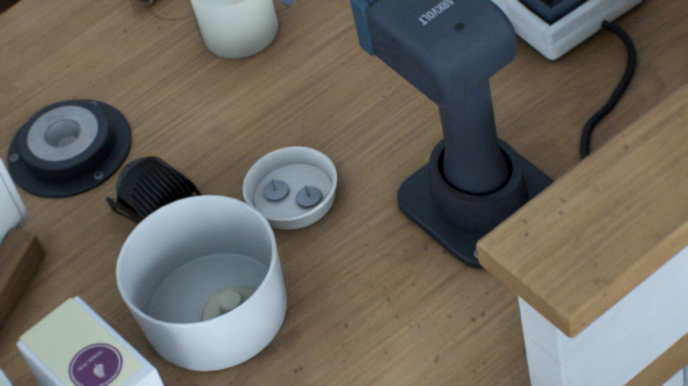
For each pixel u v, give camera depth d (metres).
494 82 1.258
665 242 0.964
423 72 1.047
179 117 1.287
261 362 1.135
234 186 1.235
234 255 1.190
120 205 1.206
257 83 1.296
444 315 1.135
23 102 1.323
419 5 1.059
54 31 1.368
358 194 1.212
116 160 1.266
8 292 1.185
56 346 1.076
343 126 1.254
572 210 0.987
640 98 1.225
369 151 1.235
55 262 1.217
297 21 1.331
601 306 0.955
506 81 1.256
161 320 1.165
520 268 0.968
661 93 1.225
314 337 1.141
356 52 1.300
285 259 1.186
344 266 1.174
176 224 1.164
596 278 0.955
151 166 1.207
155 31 1.349
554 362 1.012
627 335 1.040
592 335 1.010
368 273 1.167
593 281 0.954
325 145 1.246
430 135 1.235
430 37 1.043
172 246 1.175
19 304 1.199
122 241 1.220
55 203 1.253
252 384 1.125
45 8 1.387
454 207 1.154
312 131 1.256
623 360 1.057
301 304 1.159
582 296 0.949
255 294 1.092
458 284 1.149
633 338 1.048
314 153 1.219
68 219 1.241
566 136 1.214
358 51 1.300
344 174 1.225
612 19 1.267
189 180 1.212
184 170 1.253
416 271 1.161
